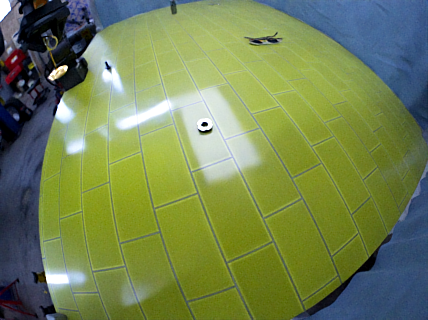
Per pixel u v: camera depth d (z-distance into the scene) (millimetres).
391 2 186
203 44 481
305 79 386
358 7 351
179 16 699
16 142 1512
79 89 411
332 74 411
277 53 452
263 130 303
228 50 455
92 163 276
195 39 506
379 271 142
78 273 175
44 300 566
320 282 175
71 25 2099
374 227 203
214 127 307
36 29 97
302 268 190
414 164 256
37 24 93
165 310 164
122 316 151
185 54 449
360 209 223
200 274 193
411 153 273
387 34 309
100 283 174
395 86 394
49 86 2206
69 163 277
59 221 217
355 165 264
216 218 231
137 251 206
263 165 269
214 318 161
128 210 236
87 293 160
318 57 461
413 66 266
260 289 180
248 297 176
